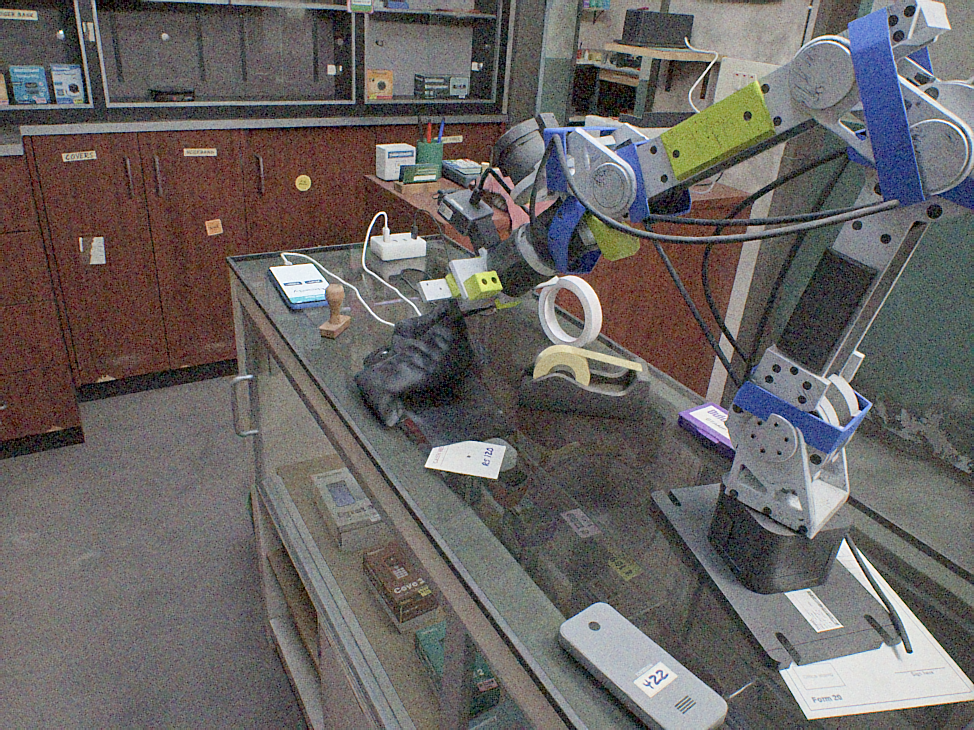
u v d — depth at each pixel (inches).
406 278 47.47
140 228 90.59
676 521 26.37
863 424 108.37
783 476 22.02
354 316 41.50
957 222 93.70
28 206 74.08
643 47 73.98
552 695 19.88
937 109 16.44
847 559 25.74
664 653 20.71
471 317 42.56
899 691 20.70
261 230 100.34
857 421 21.46
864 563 24.63
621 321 71.77
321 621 44.89
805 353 20.48
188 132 88.62
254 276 45.90
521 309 44.19
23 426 83.37
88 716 57.07
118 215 88.61
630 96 308.95
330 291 37.87
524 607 22.69
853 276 18.94
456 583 24.82
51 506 78.99
